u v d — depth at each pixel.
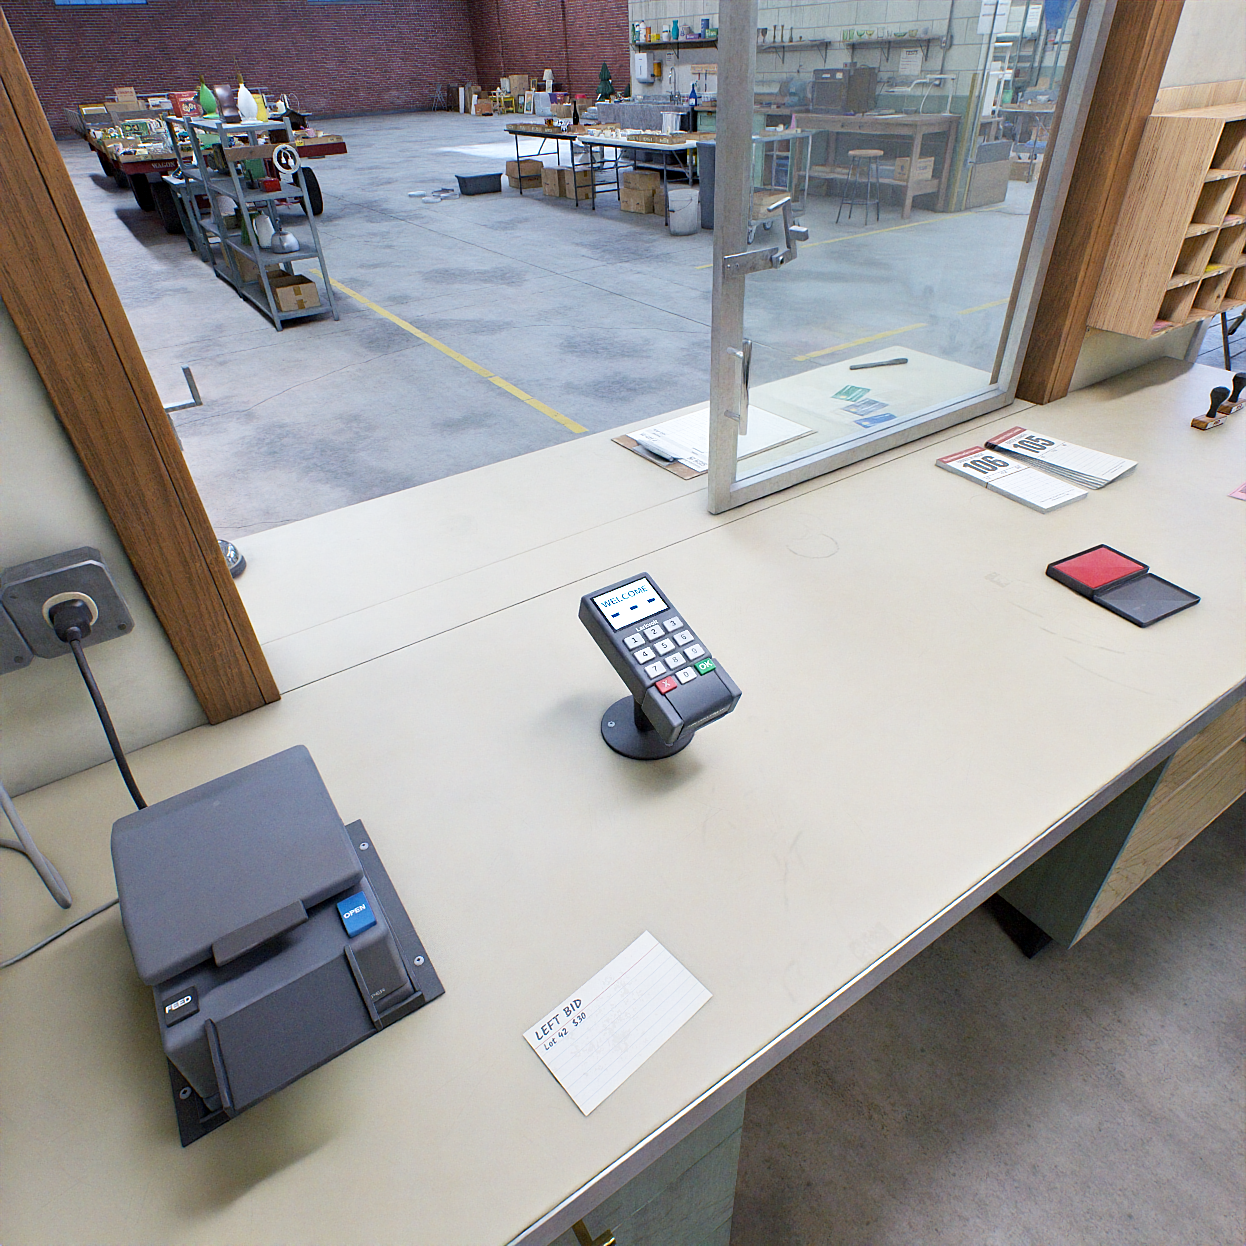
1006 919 1.659
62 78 22.552
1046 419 1.482
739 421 1.109
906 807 0.751
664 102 10.848
